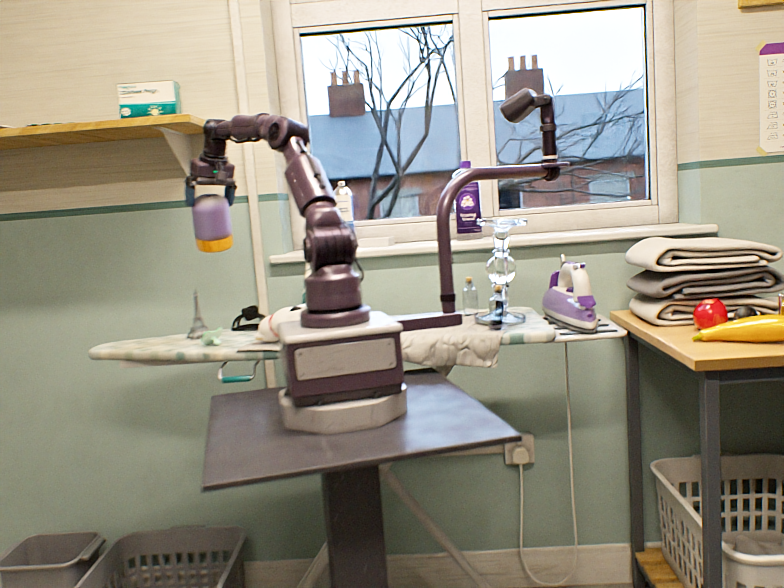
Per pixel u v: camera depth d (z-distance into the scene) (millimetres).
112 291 2009
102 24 1912
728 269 1676
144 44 1914
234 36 1886
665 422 1992
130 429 2062
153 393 2045
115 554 1963
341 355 1161
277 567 2089
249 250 1977
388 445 1078
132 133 1821
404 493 1720
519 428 2012
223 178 1544
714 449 1394
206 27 1901
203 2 1893
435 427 1146
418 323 1233
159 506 2091
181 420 2052
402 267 1965
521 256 1947
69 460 2083
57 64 1931
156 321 2016
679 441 1998
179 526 2053
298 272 1979
